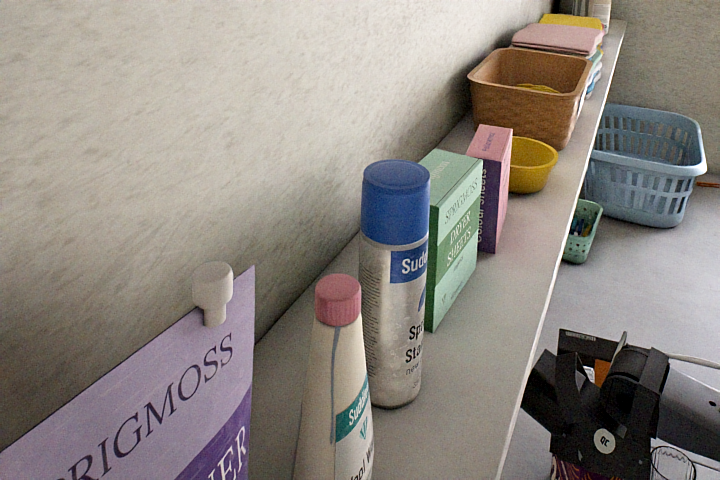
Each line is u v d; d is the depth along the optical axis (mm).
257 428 499
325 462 392
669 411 649
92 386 250
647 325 1411
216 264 311
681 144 2132
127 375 265
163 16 436
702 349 1342
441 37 1034
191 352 298
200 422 301
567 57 1262
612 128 2244
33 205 356
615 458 696
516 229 811
